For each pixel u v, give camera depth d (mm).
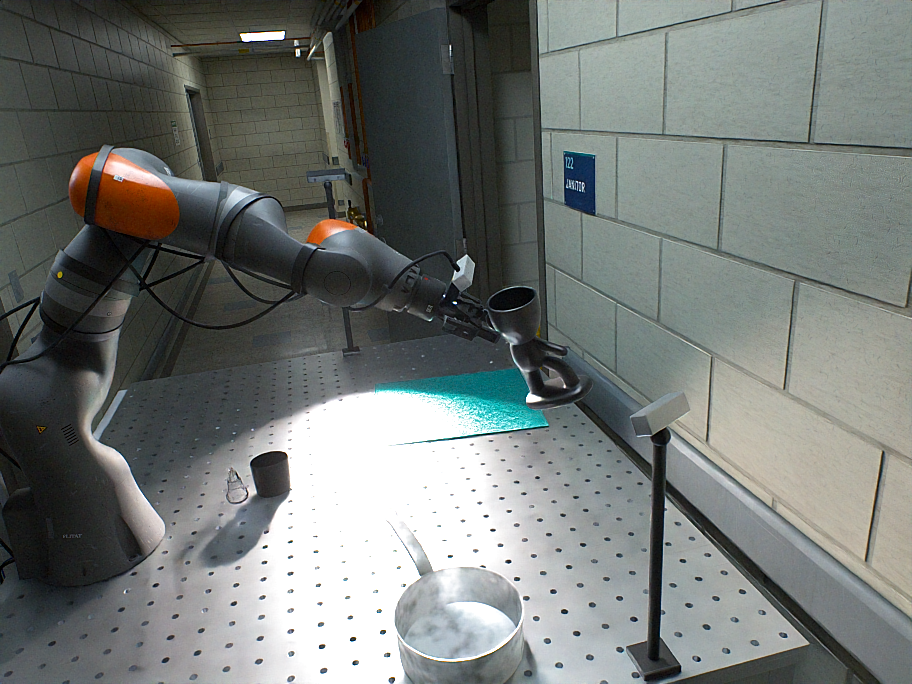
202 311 6391
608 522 1331
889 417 930
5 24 2808
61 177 3203
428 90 2905
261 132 11782
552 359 1205
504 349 2278
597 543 1272
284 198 12228
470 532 1335
